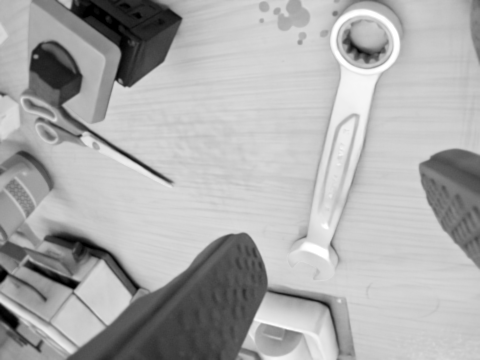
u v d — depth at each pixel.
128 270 0.601
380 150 0.243
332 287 0.375
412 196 0.256
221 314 0.066
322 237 0.310
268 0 0.207
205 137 0.307
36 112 0.380
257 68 0.242
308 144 0.267
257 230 0.363
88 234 0.576
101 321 0.616
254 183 0.319
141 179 0.393
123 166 0.392
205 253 0.081
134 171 0.388
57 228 0.633
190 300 0.058
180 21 0.239
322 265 0.331
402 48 0.192
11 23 0.316
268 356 0.384
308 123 0.255
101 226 0.528
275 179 0.305
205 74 0.264
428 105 0.207
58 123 0.374
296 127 0.261
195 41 0.248
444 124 0.210
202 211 0.382
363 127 0.223
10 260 1.176
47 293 0.530
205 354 0.056
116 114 0.338
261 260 0.098
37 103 0.388
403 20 0.182
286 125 0.264
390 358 0.432
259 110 0.265
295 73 0.233
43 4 0.176
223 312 0.066
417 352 0.396
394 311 0.359
